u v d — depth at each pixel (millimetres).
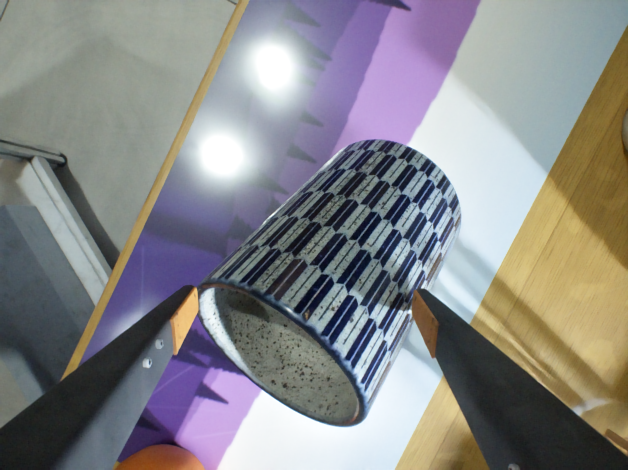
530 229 256
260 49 253
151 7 1143
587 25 248
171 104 1154
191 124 258
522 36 249
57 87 1160
